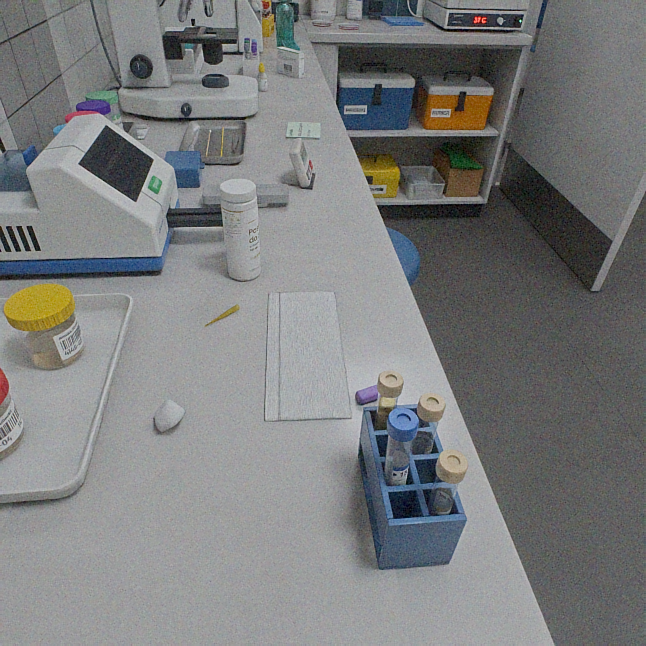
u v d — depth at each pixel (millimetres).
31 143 916
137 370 530
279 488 426
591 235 2224
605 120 2103
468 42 2160
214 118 1178
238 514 407
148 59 1106
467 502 421
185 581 365
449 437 474
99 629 339
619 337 2010
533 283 2292
